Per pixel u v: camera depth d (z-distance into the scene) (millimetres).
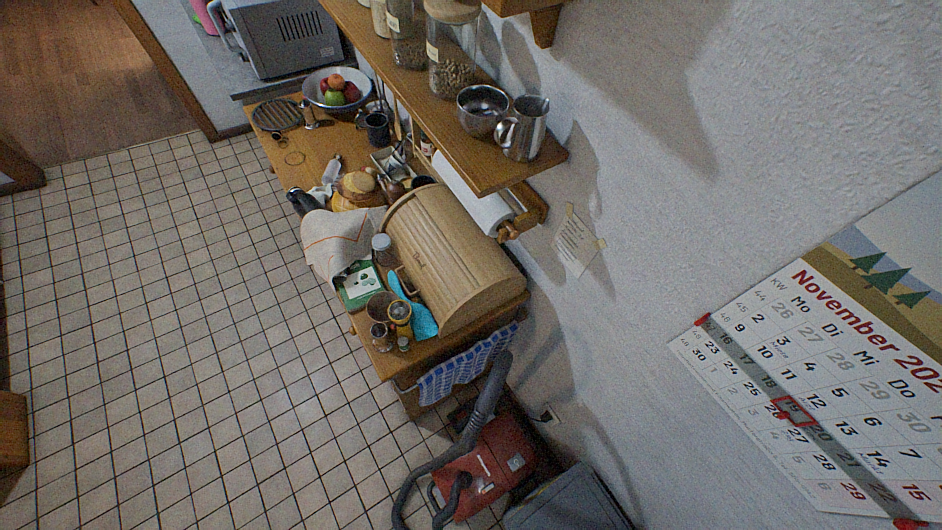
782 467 592
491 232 848
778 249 457
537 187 841
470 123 655
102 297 1876
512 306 1080
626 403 916
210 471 1532
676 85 476
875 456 468
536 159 677
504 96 677
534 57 670
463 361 1069
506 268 960
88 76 2694
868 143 352
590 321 895
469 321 1028
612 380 926
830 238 403
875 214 365
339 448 1610
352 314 1025
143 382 1687
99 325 1804
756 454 631
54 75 2666
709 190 498
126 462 1531
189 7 1657
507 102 668
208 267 2004
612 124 588
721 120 448
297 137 1360
